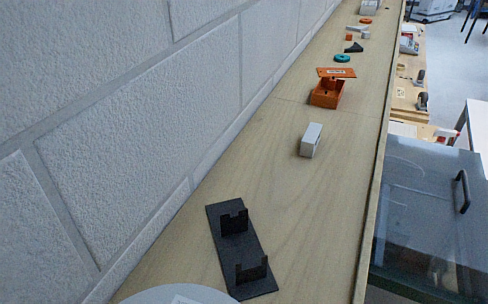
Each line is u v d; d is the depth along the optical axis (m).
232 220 0.431
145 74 0.345
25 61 0.223
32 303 0.282
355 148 0.607
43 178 0.262
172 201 0.472
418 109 1.915
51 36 0.236
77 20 0.253
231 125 0.619
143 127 0.365
